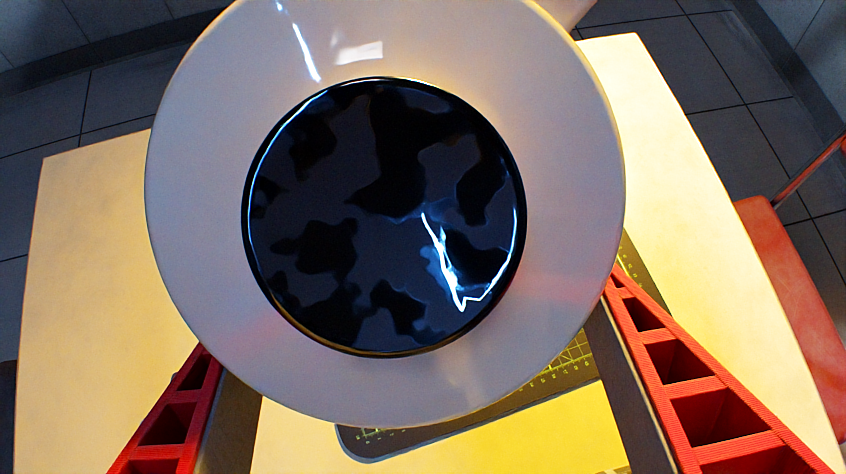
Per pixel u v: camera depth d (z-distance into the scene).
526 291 0.100
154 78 1.672
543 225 0.097
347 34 0.090
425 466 0.419
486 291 0.084
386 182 0.082
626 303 0.109
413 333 0.085
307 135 0.078
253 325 0.100
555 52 0.094
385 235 0.084
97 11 1.542
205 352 0.113
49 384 0.462
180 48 1.727
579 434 0.422
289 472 0.421
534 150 0.095
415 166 0.081
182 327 0.482
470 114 0.078
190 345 0.474
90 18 1.556
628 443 0.100
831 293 1.220
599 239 0.101
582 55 0.096
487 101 0.092
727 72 1.557
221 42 0.092
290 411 0.444
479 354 0.103
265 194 0.080
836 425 0.658
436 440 0.427
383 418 0.107
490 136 0.079
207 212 0.095
